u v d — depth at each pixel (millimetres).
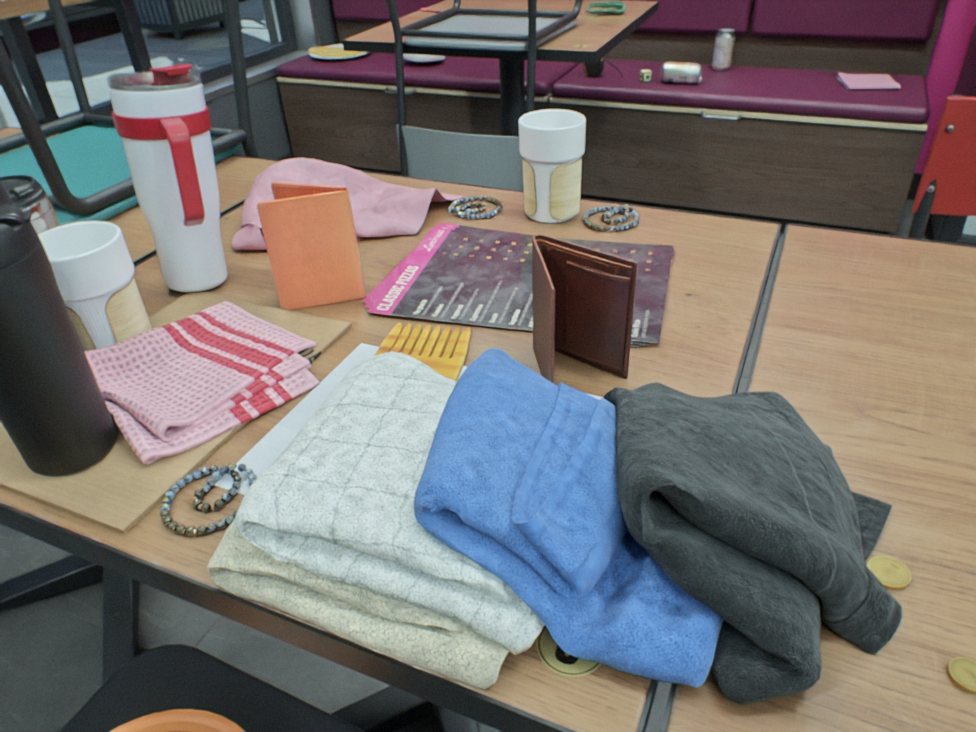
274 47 3114
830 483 474
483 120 2726
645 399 504
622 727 387
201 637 1301
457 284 789
